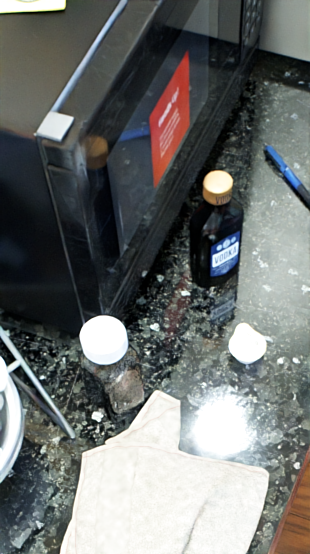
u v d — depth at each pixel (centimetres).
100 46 60.3
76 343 83.5
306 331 83.1
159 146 74.1
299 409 79.5
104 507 72.2
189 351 82.6
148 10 61.6
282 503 75.6
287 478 76.6
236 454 77.8
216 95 85.7
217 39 79.1
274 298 84.9
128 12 61.6
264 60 99.0
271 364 81.7
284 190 90.7
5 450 67.0
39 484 77.3
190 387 80.9
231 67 87.2
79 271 70.7
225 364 81.9
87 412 80.2
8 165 60.7
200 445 78.3
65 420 77.1
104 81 58.8
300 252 87.2
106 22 60.7
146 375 81.7
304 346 82.4
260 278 86.0
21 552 74.6
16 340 83.9
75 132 56.9
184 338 83.3
